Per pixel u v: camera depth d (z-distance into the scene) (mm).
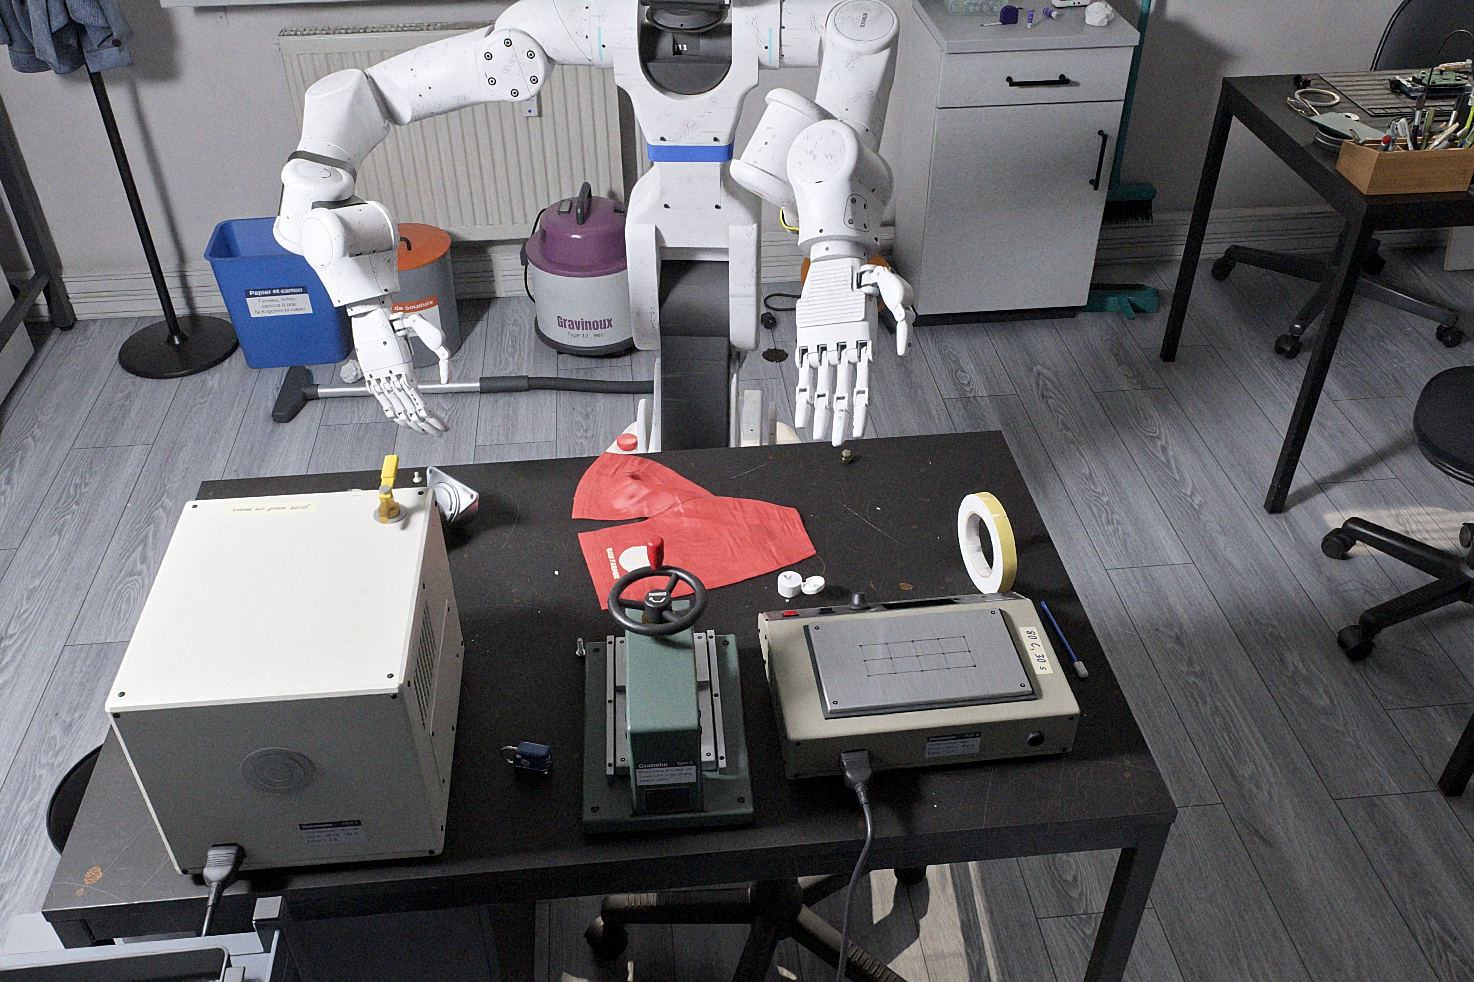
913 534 1630
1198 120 3564
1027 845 1298
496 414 3163
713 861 1257
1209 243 3756
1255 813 2192
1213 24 3401
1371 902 2052
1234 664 2472
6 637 2549
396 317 1537
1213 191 3050
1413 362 3331
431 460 3013
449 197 3369
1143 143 3589
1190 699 2401
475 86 1742
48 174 3330
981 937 2006
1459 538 2755
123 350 3379
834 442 1182
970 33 2975
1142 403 3187
